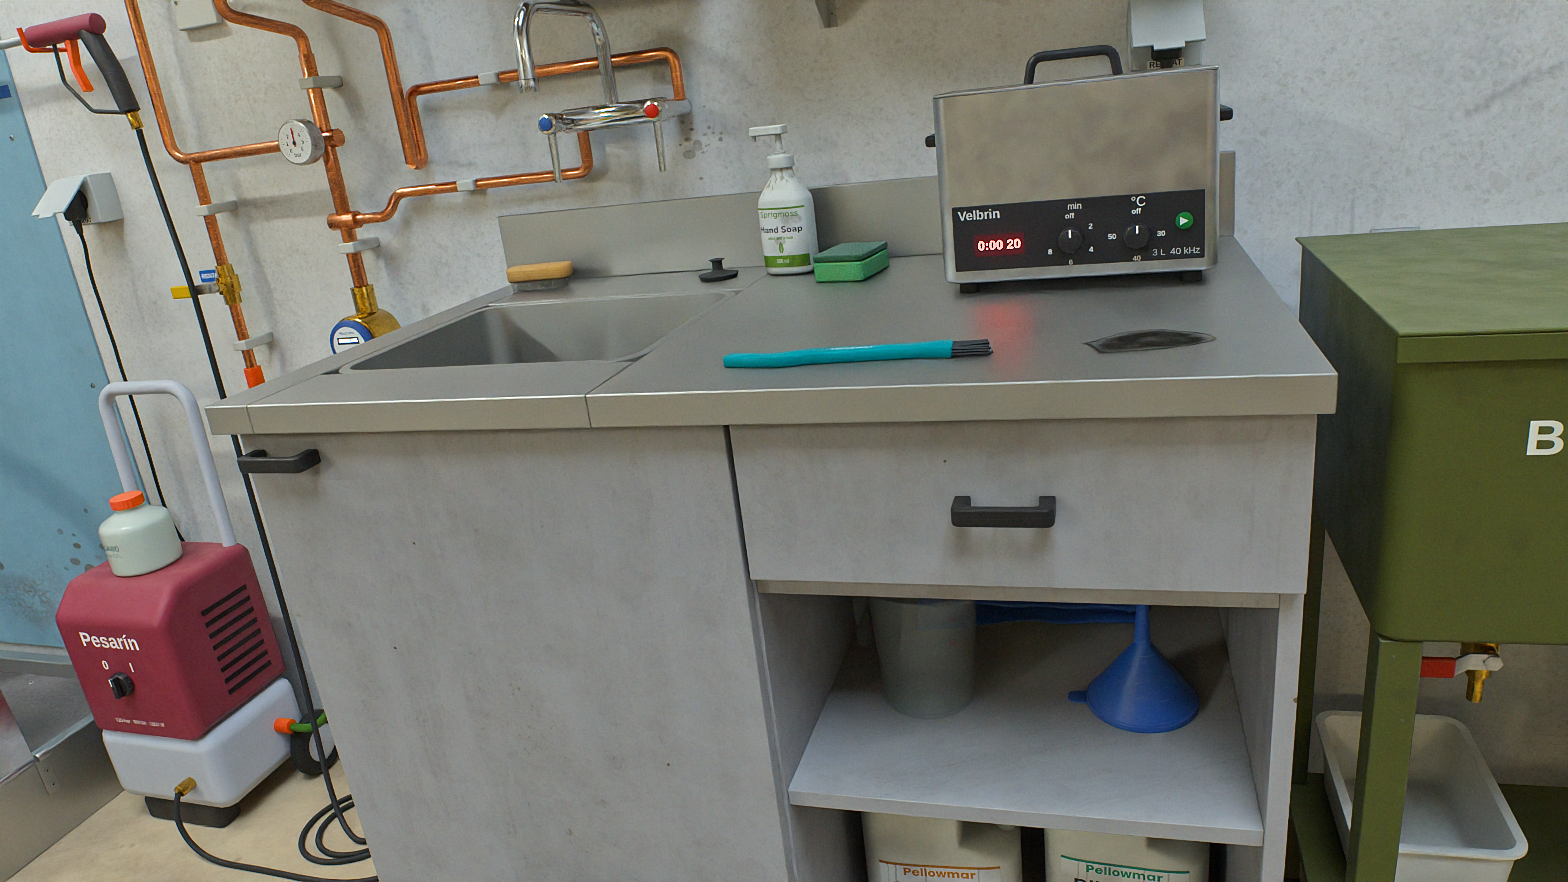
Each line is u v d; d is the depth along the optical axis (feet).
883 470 2.722
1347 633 4.426
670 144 4.528
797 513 2.840
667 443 2.880
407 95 4.699
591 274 4.800
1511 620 2.580
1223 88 3.838
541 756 3.442
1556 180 3.625
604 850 3.514
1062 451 2.566
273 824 5.744
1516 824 3.490
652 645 3.143
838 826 3.907
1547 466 2.431
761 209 4.197
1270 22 3.717
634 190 4.651
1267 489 2.453
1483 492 2.494
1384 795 2.858
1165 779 3.121
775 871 3.325
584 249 4.766
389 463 3.189
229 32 4.959
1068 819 3.031
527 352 4.420
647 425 2.780
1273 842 2.847
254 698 5.861
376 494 3.248
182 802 5.773
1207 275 3.334
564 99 4.594
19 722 6.305
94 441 6.193
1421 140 3.708
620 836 3.468
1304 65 3.734
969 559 2.741
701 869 3.415
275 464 3.197
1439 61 3.605
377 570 3.360
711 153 4.490
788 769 3.307
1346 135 3.774
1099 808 3.036
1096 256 3.282
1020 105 3.195
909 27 4.081
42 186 5.615
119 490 6.278
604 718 3.302
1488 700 4.349
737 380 2.759
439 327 4.063
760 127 4.127
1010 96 3.194
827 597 3.797
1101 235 3.255
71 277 5.785
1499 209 3.711
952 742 3.428
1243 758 3.166
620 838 3.472
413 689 3.505
